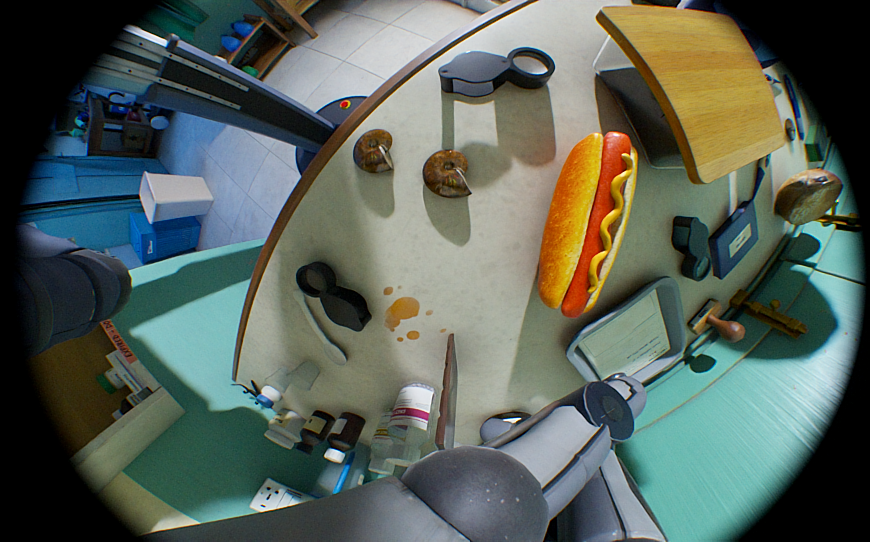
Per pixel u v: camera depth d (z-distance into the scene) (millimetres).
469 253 164
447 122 124
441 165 130
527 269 163
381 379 239
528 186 137
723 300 142
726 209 103
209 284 475
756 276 114
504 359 204
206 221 1155
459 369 216
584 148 91
